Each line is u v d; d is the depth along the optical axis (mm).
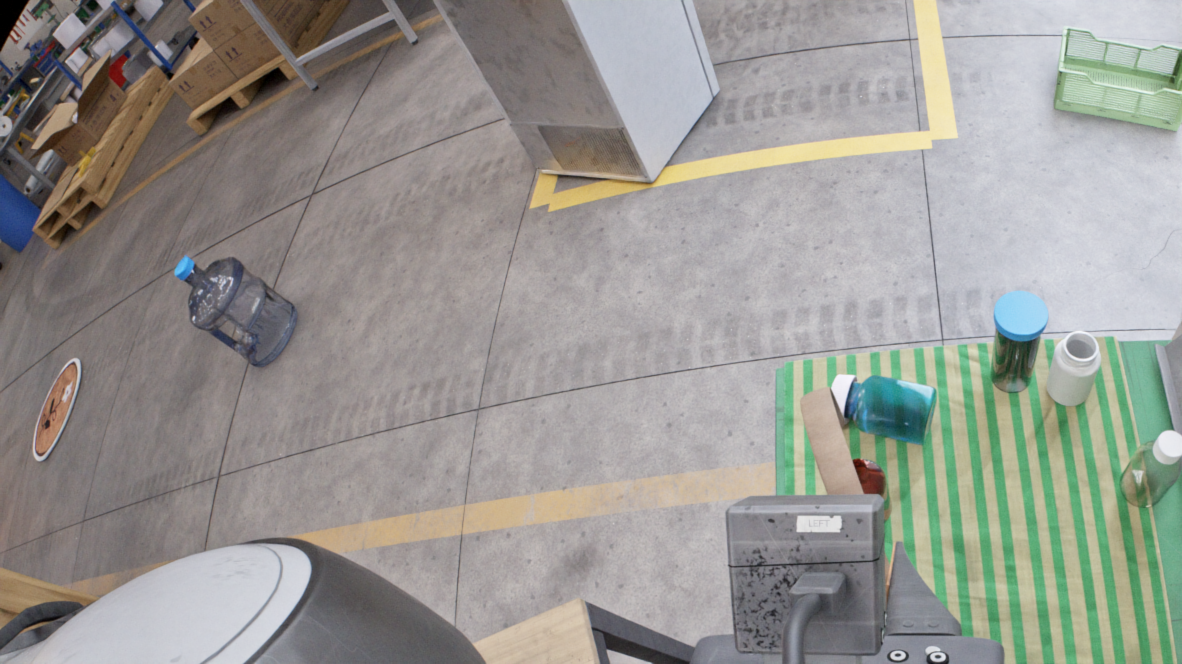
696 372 1636
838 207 1770
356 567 87
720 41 1995
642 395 1621
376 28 2225
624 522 1537
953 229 1750
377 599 83
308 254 1803
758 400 1616
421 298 1721
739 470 1570
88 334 1800
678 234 1751
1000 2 2050
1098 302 1695
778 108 1885
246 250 1839
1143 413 738
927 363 748
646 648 973
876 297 1691
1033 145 1840
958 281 1705
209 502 1549
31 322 1892
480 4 1144
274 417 1625
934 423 730
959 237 1742
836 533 184
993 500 709
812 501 190
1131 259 1733
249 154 2026
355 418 1616
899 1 2047
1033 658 670
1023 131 1856
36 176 2036
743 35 2001
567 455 1580
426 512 1541
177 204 1988
